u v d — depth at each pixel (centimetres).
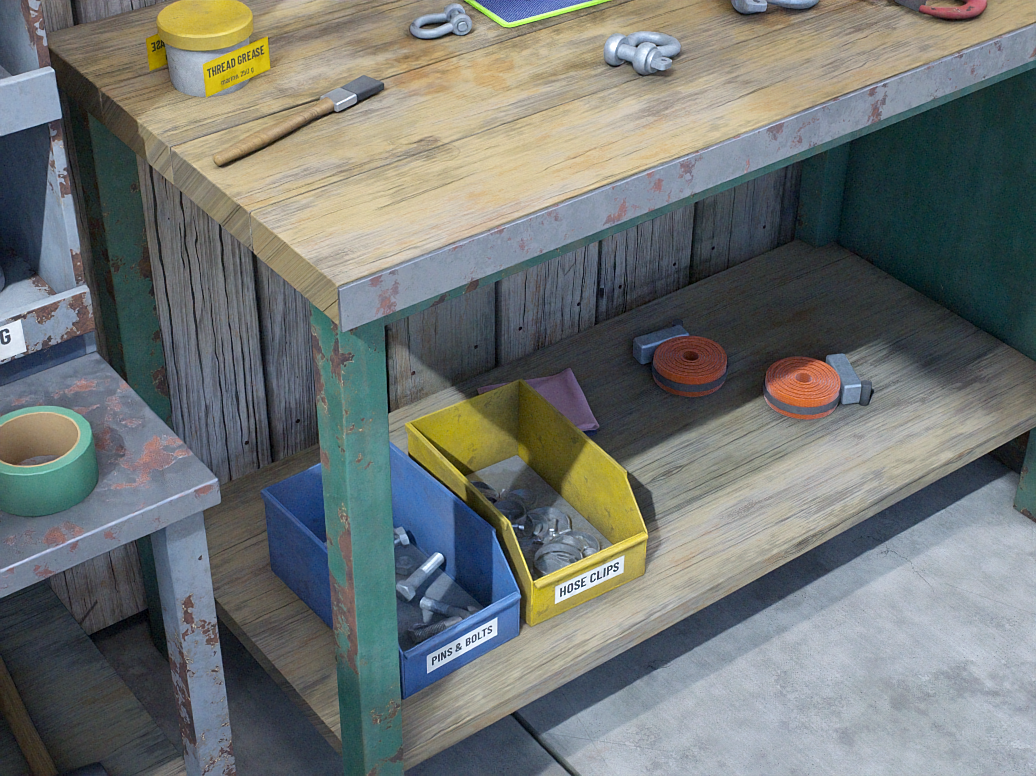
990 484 270.0
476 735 228.1
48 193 166.4
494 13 191.4
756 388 250.5
